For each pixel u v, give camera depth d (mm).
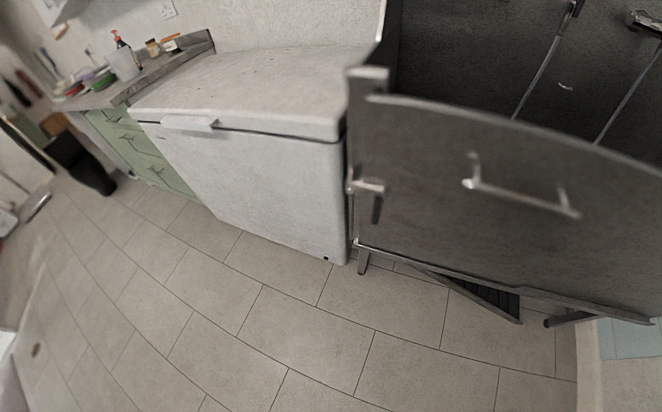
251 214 950
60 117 3462
